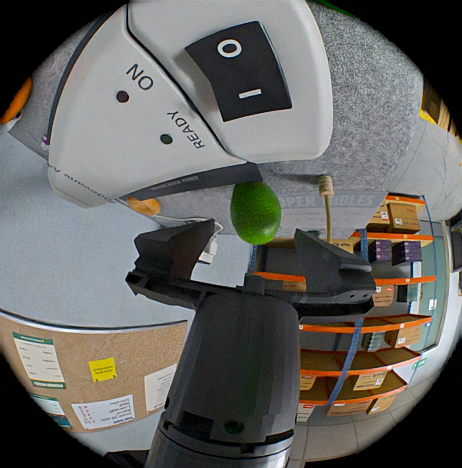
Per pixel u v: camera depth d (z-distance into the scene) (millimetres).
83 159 76
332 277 80
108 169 91
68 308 235
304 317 73
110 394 237
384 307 1082
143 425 274
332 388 848
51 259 210
